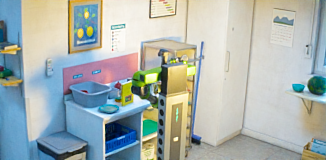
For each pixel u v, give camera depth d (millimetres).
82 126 4176
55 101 4213
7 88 4147
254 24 5503
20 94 3966
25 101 3945
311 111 5200
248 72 5701
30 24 3809
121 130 4507
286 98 5399
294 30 5152
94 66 4488
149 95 3986
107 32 4526
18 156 4280
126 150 4583
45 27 3938
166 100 3769
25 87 3916
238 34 5303
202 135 5638
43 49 3976
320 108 5112
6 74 3943
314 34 4989
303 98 5241
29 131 4047
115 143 4185
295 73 5252
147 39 5004
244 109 5852
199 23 5328
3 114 4319
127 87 4206
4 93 4212
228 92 5423
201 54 5354
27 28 3795
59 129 4325
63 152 3844
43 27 3922
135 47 4887
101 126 3977
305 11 5008
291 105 5370
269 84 5526
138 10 4791
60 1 3997
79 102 4199
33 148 4126
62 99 4274
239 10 5204
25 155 4169
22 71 3884
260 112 5693
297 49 5174
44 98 4106
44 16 3903
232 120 5656
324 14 4937
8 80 3851
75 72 4317
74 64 4293
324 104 5068
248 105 5798
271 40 5381
